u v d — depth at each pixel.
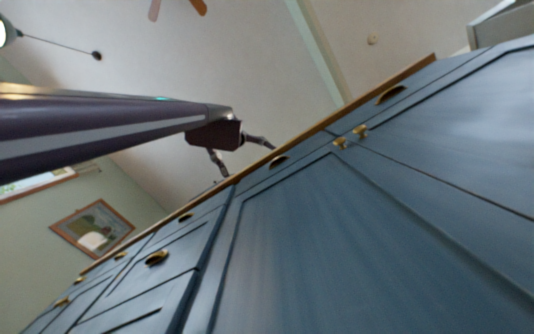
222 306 0.243
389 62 1.880
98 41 1.922
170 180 2.597
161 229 0.835
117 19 1.835
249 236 0.349
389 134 0.356
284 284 0.215
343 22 1.761
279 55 1.899
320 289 0.185
